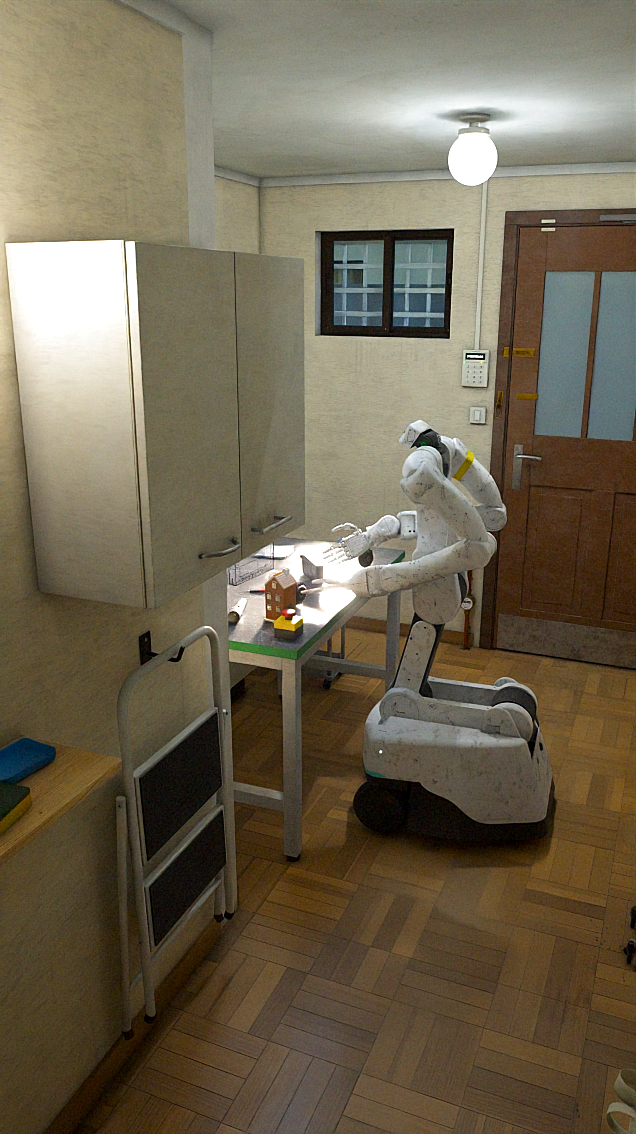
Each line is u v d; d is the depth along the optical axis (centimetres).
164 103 174.3
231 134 307.4
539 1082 197.9
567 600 423.6
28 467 149.5
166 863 195.9
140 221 171.7
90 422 141.9
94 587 151.3
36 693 159.5
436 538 272.9
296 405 191.6
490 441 415.7
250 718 370.2
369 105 259.3
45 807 134.7
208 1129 186.0
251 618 276.9
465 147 269.8
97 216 159.4
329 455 449.6
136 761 194.2
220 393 159.6
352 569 327.4
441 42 194.2
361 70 219.1
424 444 267.2
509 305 393.7
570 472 405.4
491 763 274.9
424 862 276.3
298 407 192.7
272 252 430.8
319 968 231.9
